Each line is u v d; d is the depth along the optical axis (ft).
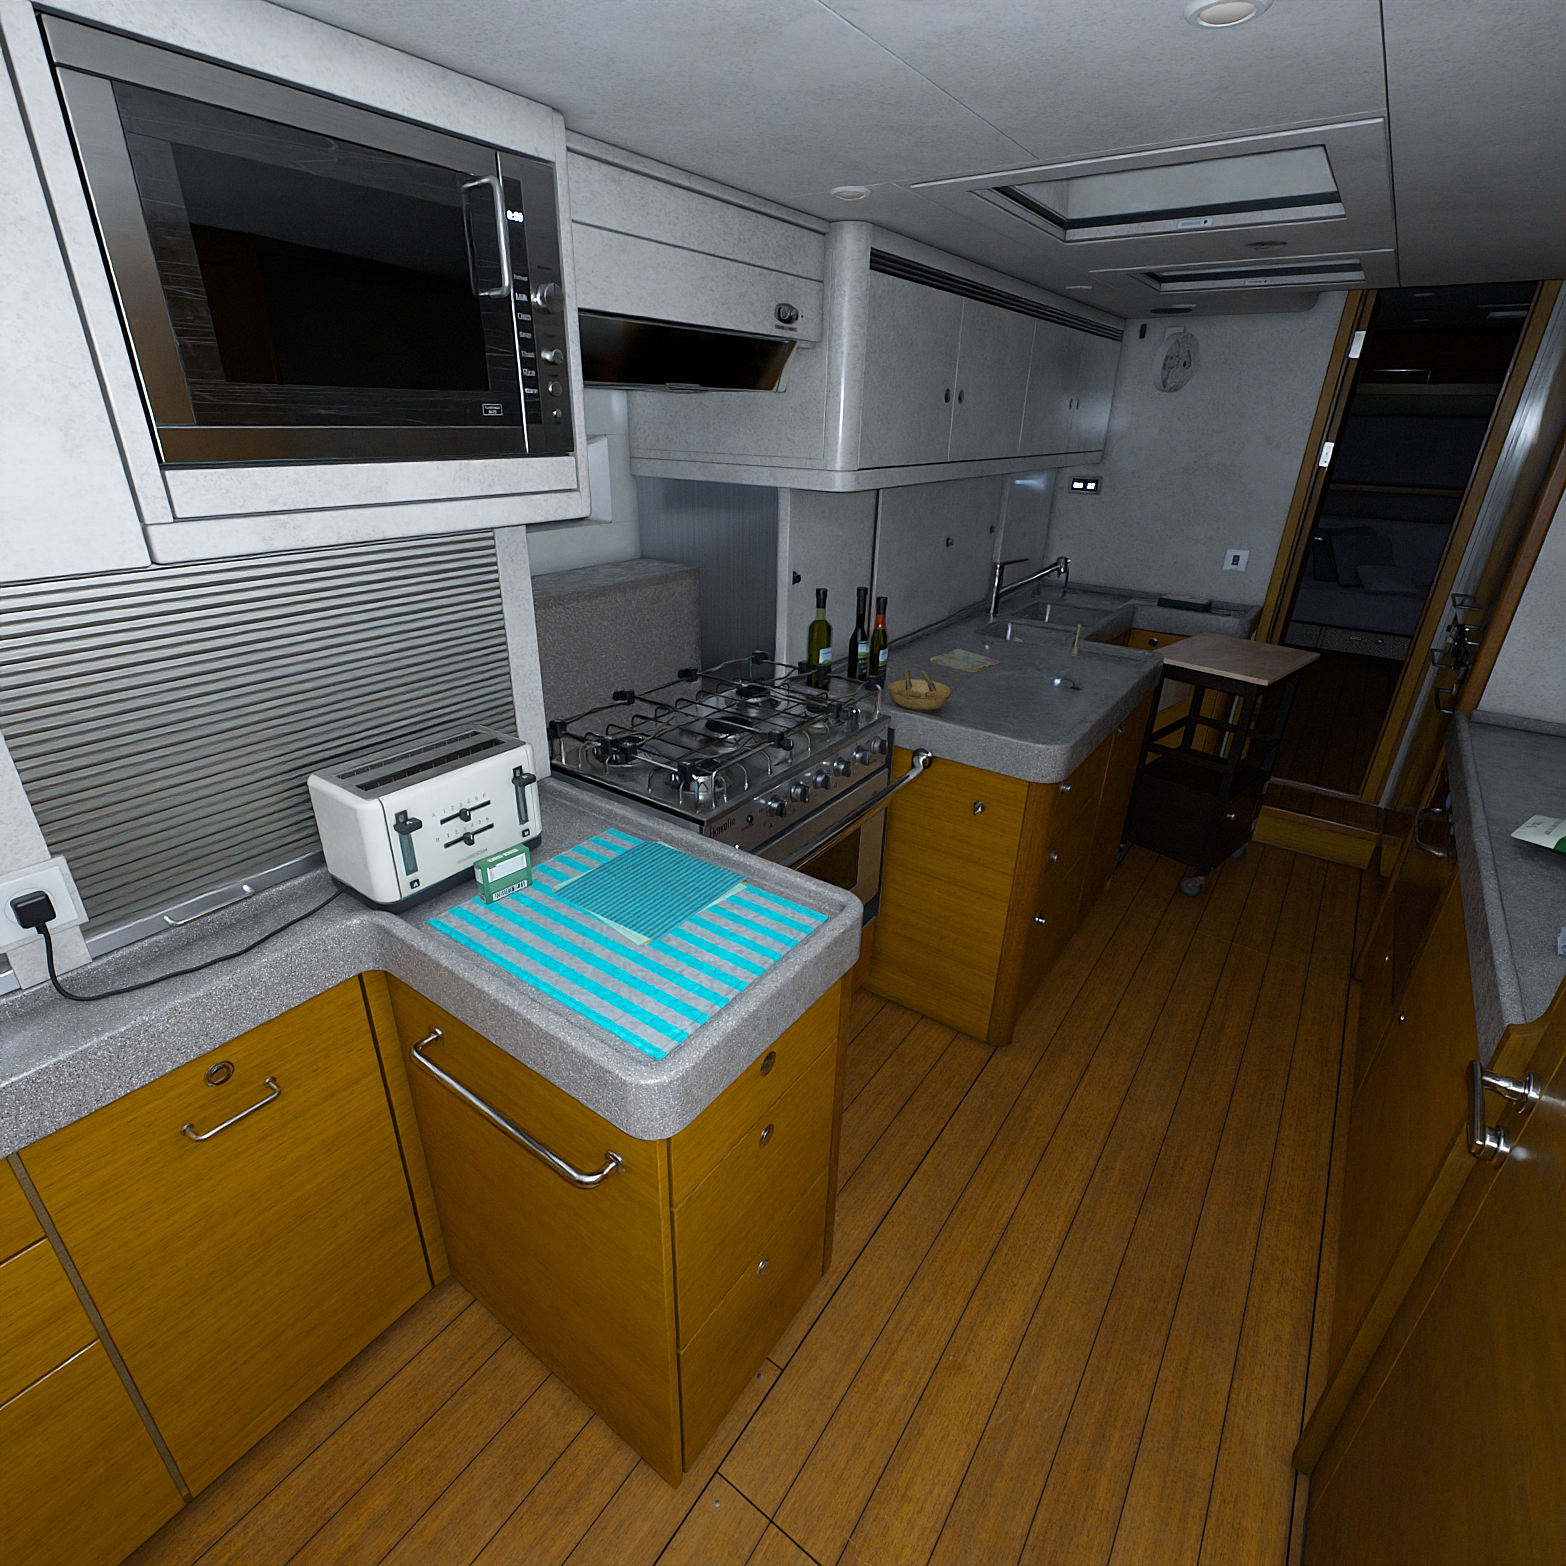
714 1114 3.587
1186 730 11.169
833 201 5.379
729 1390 4.564
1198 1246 5.904
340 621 4.258
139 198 2.706
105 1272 3.577
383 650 4.491
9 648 3.226
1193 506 11.570
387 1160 4.694
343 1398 4.888
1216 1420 4.877
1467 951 4.766
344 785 4.067
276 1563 4.188
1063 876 7.767
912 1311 5.433
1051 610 11.982
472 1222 4.798
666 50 3.174
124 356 2.775
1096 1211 6.147
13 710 3.284
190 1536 4.280
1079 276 7.998
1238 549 11.420
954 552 10.117
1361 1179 5.619
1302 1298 5.569
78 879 3.612
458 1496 4.461
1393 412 18.149
